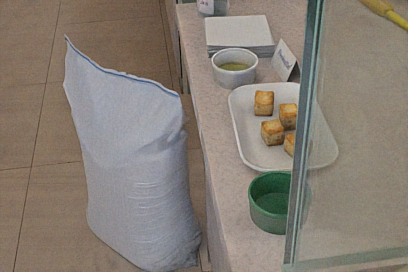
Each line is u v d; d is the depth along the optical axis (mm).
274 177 701
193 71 965
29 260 1764
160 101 1396
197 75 954
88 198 1791
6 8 3266
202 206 1936
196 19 1123
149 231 1619
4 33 3012
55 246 1808
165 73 2638
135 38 2923
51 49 2855
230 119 852
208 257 1722
